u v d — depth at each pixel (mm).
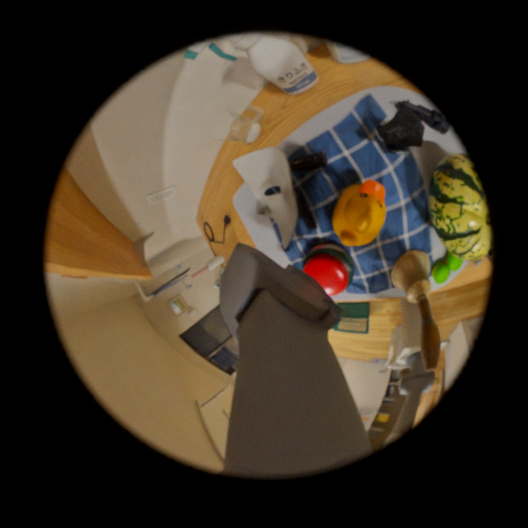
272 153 123
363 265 161
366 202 72
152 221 359
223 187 345
